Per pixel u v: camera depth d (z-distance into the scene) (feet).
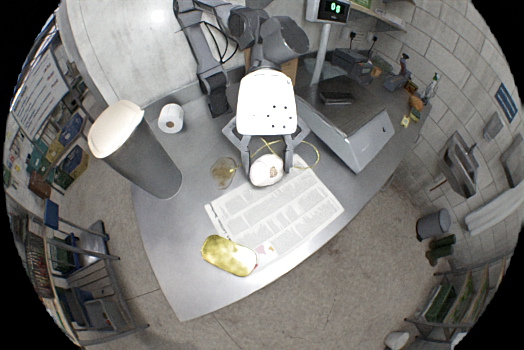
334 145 1.452
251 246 1.107
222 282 0.955
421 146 3.346
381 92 2.315
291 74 1.940
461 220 2.227
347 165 1.473
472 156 1.665
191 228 1.158
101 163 4.831
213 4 0.661
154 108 1.688
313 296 2.996
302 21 1.836
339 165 1.480
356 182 1.386
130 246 3.352
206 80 1.396
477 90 0.937
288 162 0.896
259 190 1.342
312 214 1.238
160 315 2.402
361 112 1.404
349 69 2.222
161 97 1.657
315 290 3.079
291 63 1.783
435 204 3.305
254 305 2.897
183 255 1.038
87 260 2.461
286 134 0.874
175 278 0.930
